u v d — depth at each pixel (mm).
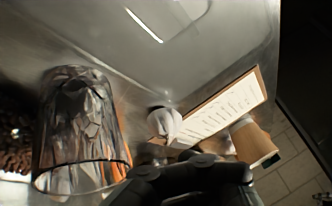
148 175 82
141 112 250
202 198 100
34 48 114
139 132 288
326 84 1407
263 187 1157
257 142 417
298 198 1054
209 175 95
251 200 77
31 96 142
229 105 351
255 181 1192
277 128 1304
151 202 71
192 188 91
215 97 305
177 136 355
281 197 1092
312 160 1131
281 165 1186
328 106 1328
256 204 74
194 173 92
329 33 1548
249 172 95
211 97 300
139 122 266
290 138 1244
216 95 301
